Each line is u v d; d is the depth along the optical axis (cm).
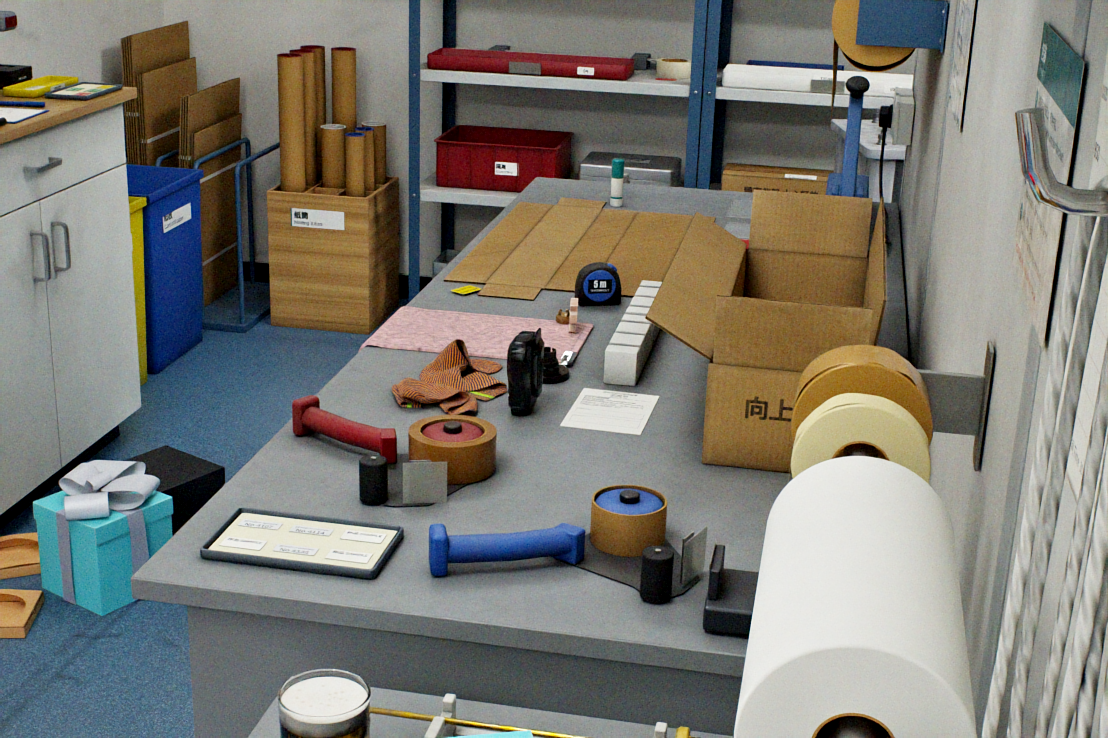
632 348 211.2
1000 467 106.9
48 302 352.1
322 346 485.6
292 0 511.8
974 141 154.0
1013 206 114.3
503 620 147.4
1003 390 109.6
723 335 179.0
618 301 247.0
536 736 131.9
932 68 246.9
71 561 318.3
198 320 481.6
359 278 492.1
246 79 524.3
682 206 315.3
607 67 455.3
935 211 204.6
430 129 516.8
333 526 164.3
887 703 72.1
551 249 277.9
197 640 155.6
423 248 531.3
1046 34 101.5
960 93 172.7
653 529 160.6
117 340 388.3
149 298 447.1
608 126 504.1
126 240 387.8
